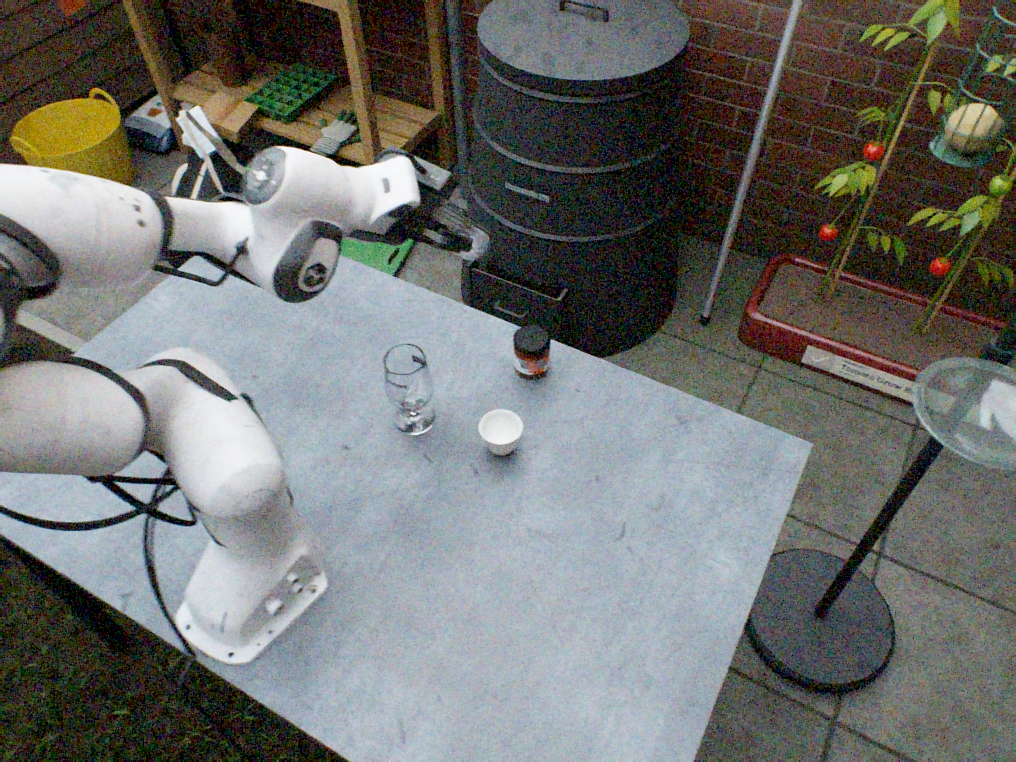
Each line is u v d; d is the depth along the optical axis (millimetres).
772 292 2426
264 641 1098
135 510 864
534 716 1038
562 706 1046
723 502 1243
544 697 1053
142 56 3255
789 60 2183
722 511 1232
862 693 1755
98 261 744
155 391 849
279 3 2984
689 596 1143
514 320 2310
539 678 1070
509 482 1271
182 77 3462
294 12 2977
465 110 2619
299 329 1497
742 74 2276
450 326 1498
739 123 2384
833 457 2160
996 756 1671
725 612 1127
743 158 2457
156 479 895
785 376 2348
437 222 1102
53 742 1646
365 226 990
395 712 1043
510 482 1271
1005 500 2068
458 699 1053
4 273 657
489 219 2205
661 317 2457
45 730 1722
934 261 1999
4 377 713
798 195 2450
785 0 2083
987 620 1860
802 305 2386
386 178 984
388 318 1513
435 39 2656
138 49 3229
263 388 1404
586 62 1822
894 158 2224
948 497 2075
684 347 2428
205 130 2553
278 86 2859
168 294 1563
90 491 1270
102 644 1843
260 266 935
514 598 1144
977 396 1197
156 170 3053
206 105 2711
